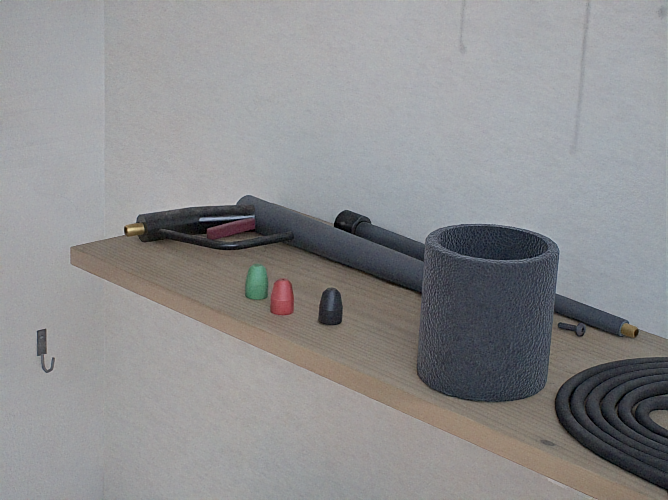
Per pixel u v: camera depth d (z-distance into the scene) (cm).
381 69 173.1
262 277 155.8
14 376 214.5
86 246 170.3
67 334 219.3
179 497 217.9
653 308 152.0
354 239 166.2
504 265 129.6
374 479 186.9
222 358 204.6
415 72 169.4
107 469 230.3
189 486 215.6
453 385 133.9
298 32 182.0
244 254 170.2
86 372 223.6
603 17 149.9
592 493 121.8
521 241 139.2
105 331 223.8
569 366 142.8
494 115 162.3
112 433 227.5
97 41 209.8
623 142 150.9
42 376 218.0
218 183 198.3
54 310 216.5
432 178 170.5
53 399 220.5
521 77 158.7
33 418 218.8
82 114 211.2
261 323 149.7
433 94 168.1
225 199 197.8
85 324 221.2
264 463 202.2
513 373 133.0
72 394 222.8
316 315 152.6
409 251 168.9
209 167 199.0
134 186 211.9
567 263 158.8
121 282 164.1
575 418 129.5
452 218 169.4
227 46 191.9
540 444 125.9
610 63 150.3
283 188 189.2
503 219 164.1
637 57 147.9
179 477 217.0
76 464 226.8
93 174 215.2
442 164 169.0
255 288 155.8
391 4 170.1
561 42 154.1
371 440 186.0
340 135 180.0
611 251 154.4
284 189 189.1
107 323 223.0
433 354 134.7
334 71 178.7
